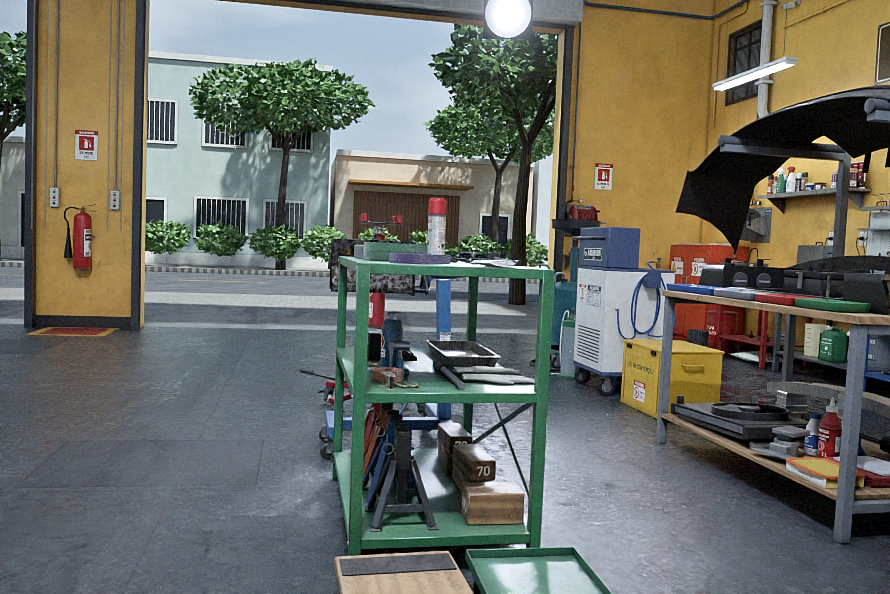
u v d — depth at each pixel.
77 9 7.565
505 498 2.345
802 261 6.553
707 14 8.894
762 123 3.478
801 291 3.407
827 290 3.137
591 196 8.776
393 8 8.062
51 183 7.638
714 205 3.977
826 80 6.957
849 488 2.603
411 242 3.507
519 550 2.149
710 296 3.475
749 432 3.223
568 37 8.476
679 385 4.523
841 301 2.843
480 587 1.924
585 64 8.646
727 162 3.809
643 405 4.704
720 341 7.556
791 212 7.418
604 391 5.212
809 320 6.899
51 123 7.596
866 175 6.434
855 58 6.591
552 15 8.218
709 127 8.957
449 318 3.602
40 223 7.645
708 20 8.902
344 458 3.009
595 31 8.641
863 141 3.413
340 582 1.890
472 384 2.363
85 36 7.598
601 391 5.208
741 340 7.151
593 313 5.329
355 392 2.150
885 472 2.770
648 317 5.198
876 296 2.691
